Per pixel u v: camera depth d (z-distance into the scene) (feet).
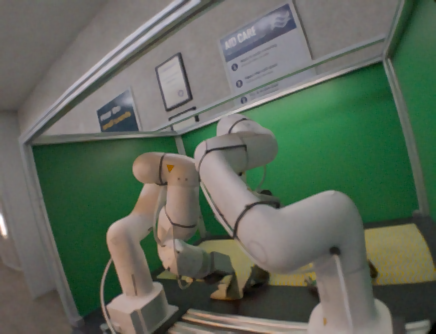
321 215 0.967
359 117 3.033
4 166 9.644
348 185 3.215
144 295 1.906
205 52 4.446
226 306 2.164
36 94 8.886
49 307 8.279
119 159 3.485
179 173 1.782
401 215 2.891
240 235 1.041
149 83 5.343
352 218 1.003
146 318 1.778
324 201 1.033
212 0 1.052
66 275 2.505
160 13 1.145
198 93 4.658
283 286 2.244
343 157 3.206
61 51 7.329
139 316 1.759
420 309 1.334
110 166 3.334
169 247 1.885
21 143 2.345
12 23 5.290
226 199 1.106
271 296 2.134
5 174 9.617
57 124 8.086
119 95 5.910
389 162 2.906
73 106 1.804
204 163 1.293
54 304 8.497
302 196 3.577
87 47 6.527
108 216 3.132
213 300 2.325
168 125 3.946
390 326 0.935
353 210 1.027
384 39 2.272
